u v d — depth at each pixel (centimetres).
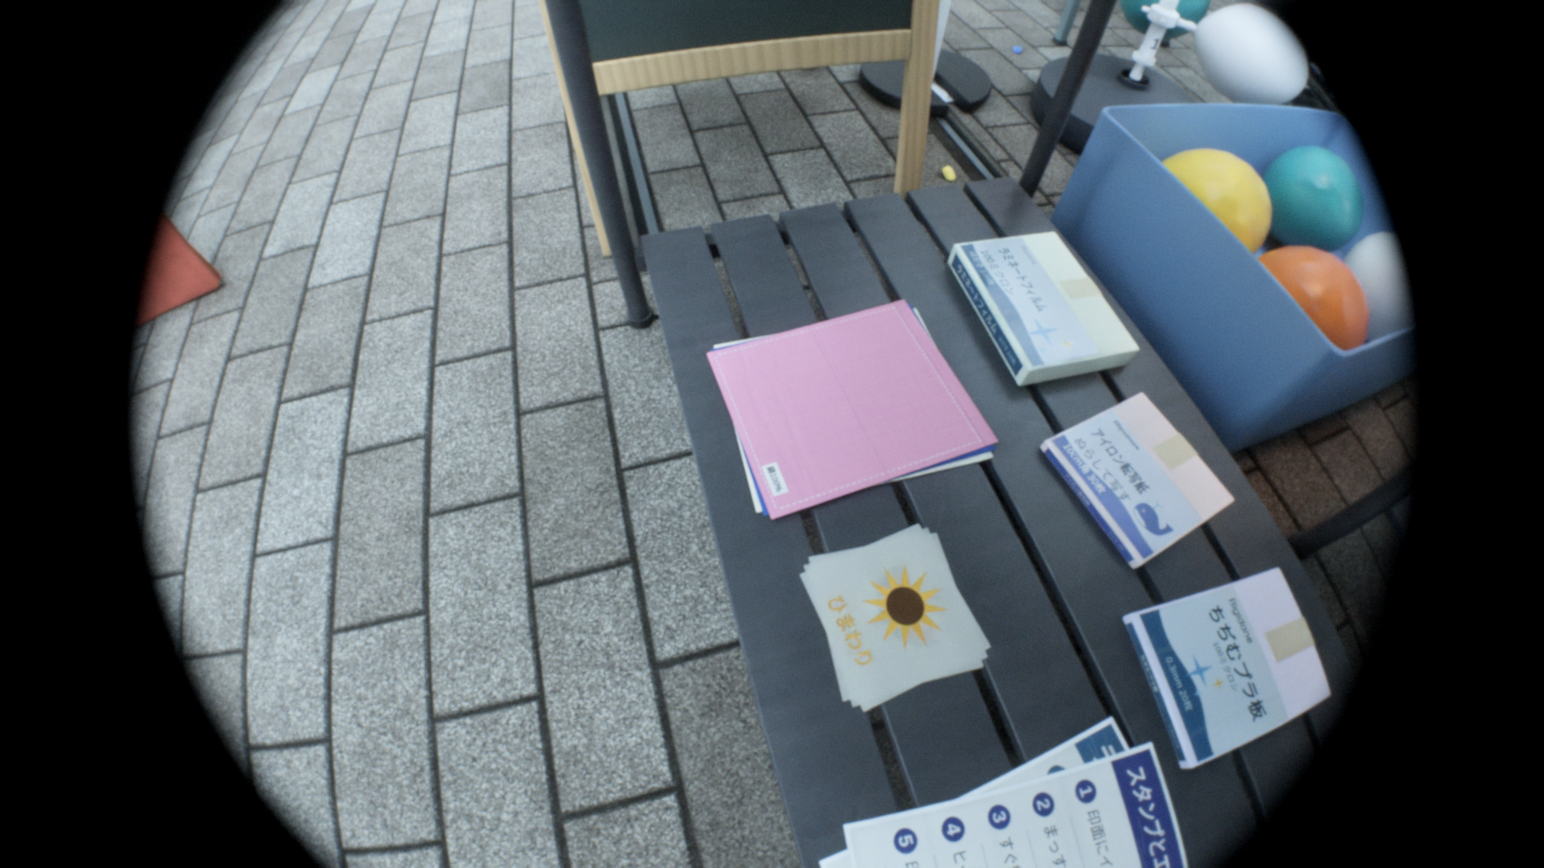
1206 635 36.8
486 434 59.5
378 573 50.9
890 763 43.9
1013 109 98.6
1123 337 49.9
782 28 61.2
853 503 43.3
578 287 71.3
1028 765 33.6
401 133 92.1
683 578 51.8
